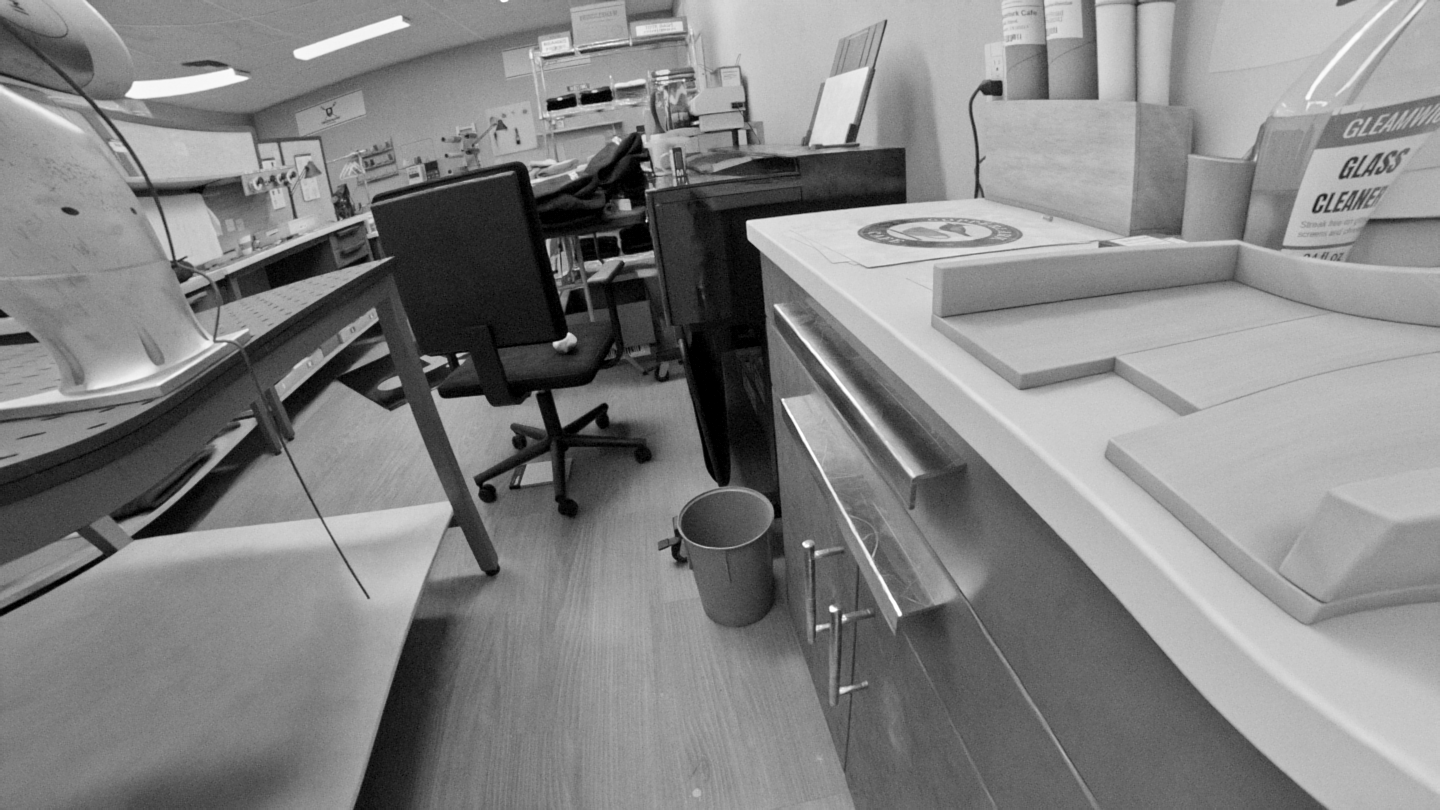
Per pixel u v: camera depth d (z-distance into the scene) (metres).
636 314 2.474
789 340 0.517
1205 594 0.119
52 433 0.354
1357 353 0.207
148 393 0.410
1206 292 0.311
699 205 0.902
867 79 1.059
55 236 0.377
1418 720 0.086
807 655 0.932
